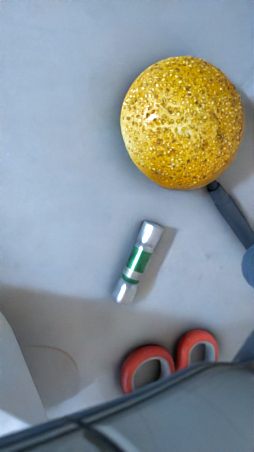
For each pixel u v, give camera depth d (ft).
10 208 0.824
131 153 0.830
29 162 0.811
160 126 0.777
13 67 0.750
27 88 0.769
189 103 0.775
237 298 1.132
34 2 0.732
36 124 0.795
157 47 0.840
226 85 0.819
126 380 1.021
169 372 1.062
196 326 1.106
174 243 0.999
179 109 0.773
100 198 0.891
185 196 0.971
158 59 0.848
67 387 1.006
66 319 0.948
